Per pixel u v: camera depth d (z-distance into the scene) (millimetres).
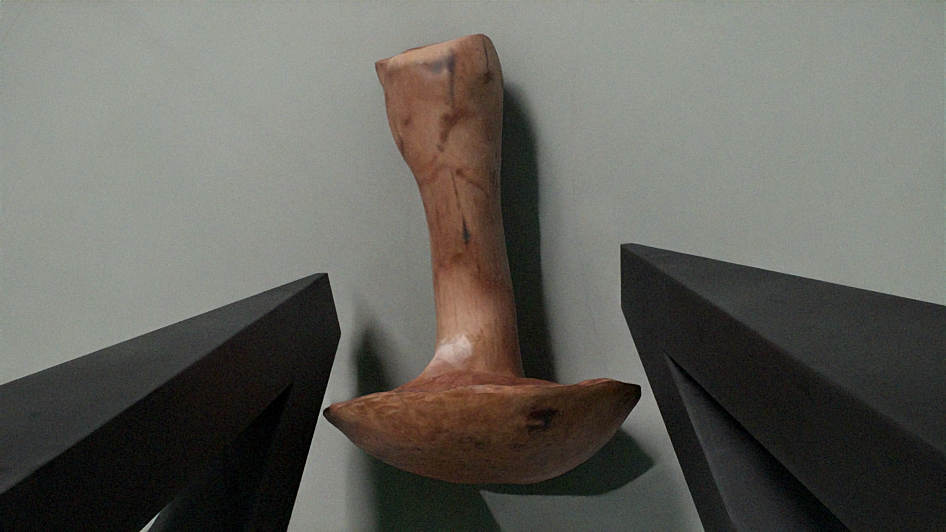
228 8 110
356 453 114
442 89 91
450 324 94
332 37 110
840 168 106
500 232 97
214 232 113
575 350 111
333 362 105
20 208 114
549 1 107
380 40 109
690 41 106
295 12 110
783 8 105
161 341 75
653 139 108
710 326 70
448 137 92
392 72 95
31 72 113
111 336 115
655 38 107
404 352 112
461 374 88
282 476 86
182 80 111
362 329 113
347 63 110
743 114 107
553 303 110
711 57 106
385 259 112
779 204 107
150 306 114
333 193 111
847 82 106
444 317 94
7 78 113
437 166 92
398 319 112
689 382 85
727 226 108
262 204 112
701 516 82
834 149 106
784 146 107
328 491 115
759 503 73
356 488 114
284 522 86
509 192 110
